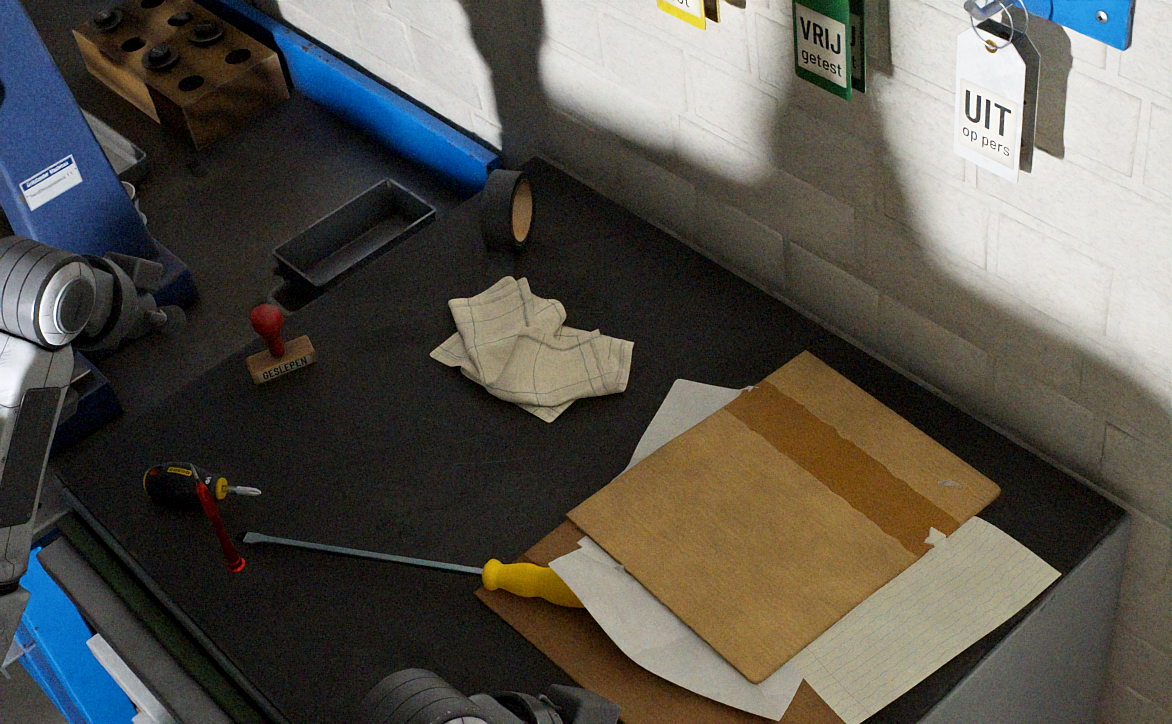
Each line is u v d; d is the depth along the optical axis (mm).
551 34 1560
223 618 1299
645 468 1347
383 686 917
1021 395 1318
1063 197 1154
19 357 1104
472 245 1590
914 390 1387
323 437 1429
